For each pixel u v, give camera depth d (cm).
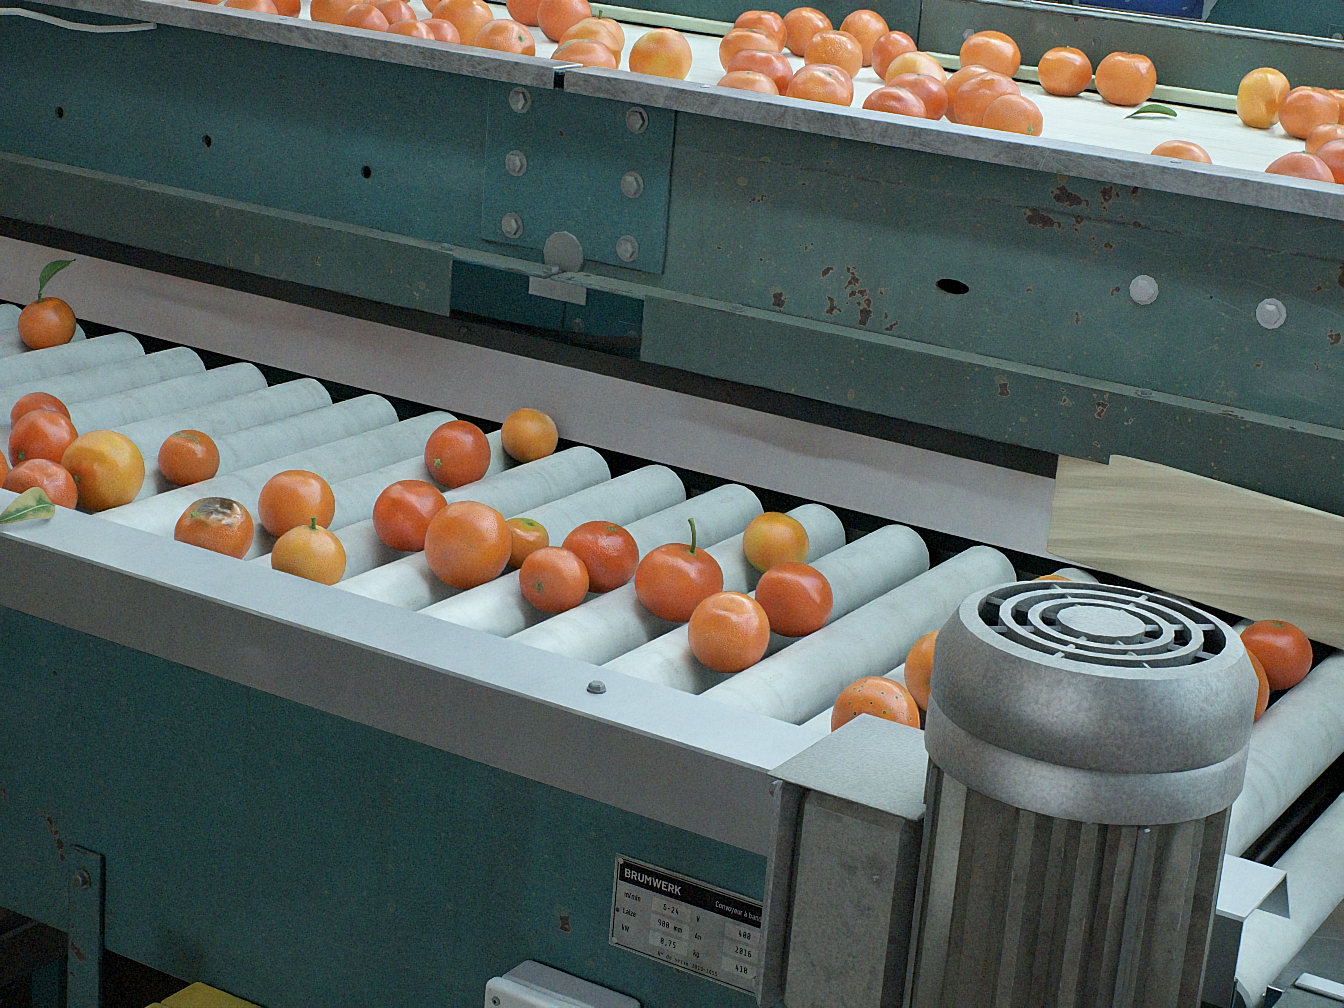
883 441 201.5
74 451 188.1
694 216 207.0
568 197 212.6
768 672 165.4
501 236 217.2
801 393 200.9
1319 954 142.6
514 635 169.0
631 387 213.1
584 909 148.4
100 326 253.9
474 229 219.1
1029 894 108.5
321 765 157.1
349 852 157.5
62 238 250.4
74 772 169.2
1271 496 179.8
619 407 213.2
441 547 178.0
